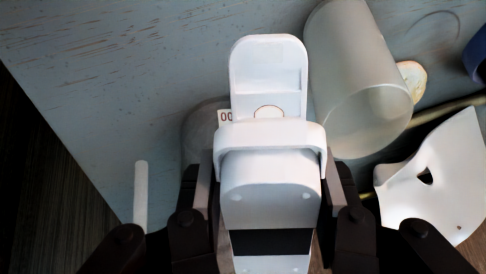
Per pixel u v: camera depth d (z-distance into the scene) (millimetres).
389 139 487
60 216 658
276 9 332
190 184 157
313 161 145
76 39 320
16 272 625
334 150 463
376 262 109
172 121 402
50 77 340
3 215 672
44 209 669
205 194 144
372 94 411
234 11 326
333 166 157
